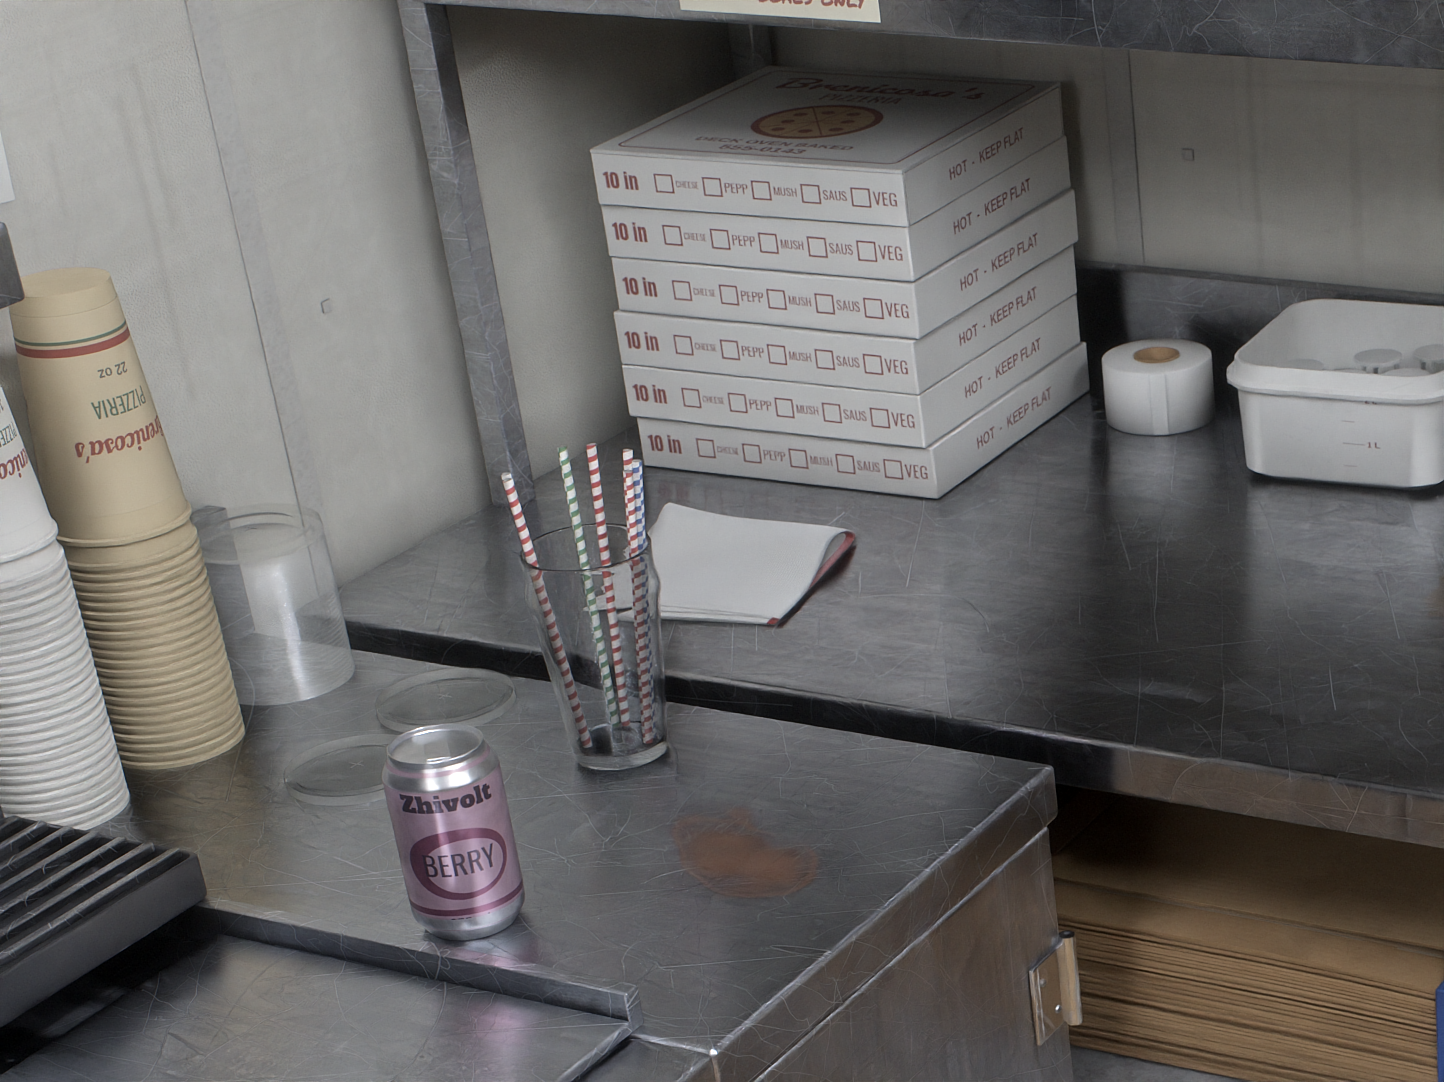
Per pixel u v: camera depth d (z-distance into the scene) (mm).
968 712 2096
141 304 2142
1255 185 2564
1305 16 1965
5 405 1890
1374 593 2247
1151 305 2638
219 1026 1745
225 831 1985
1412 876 2316
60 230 2067
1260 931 2258
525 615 2278
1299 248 2575
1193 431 2562
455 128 2323
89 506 1980
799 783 2011
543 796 2011
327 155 2278
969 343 2459
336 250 2304
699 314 2447
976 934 1979
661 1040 1733
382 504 2400
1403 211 2520
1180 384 2539
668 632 2239
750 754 2053
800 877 1896
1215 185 2579
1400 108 2477
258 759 2079
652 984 1788
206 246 2187
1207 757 2021
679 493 2486
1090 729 2065
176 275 2166
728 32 2645
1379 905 2279
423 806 1790
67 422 1955
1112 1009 2320
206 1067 1706
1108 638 2196
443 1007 1753
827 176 2340
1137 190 2610
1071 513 2411
